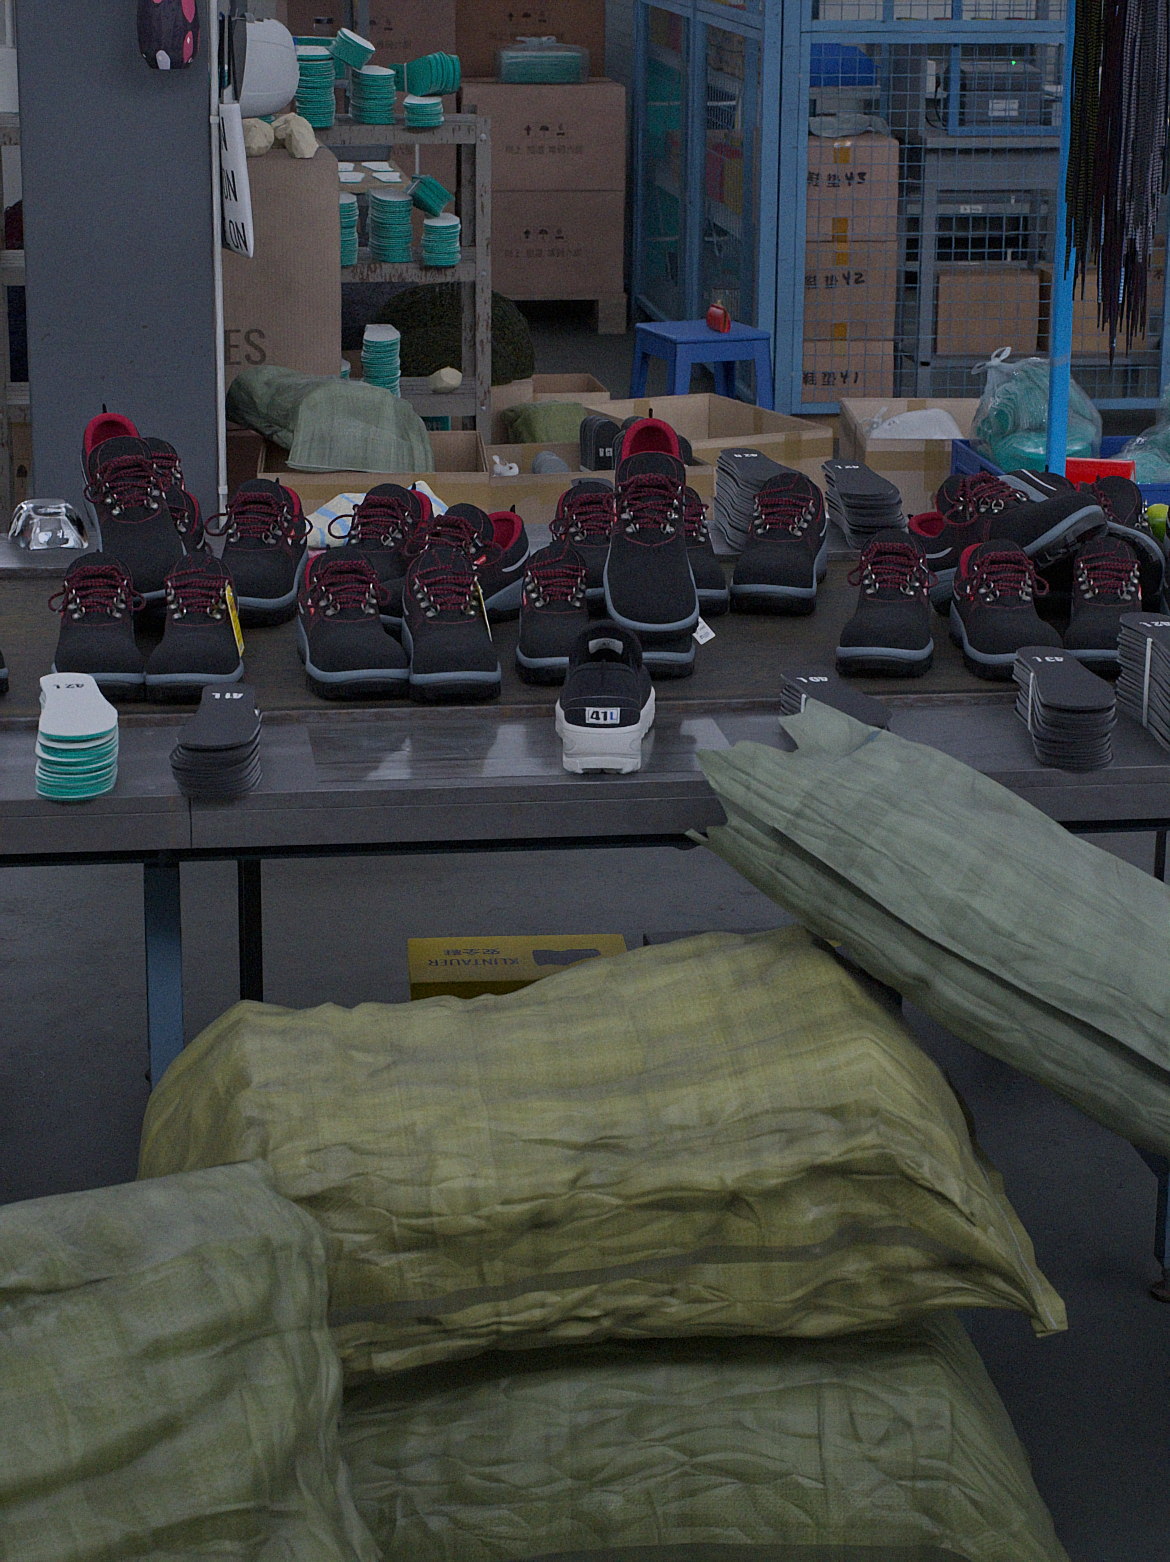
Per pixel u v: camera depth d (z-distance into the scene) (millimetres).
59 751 3533
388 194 7823
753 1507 3241
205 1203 2933
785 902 3284
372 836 3613
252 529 4379
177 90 6268
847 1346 3303
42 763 3555
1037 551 4205
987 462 7657
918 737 3819
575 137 11855
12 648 4197
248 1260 2828
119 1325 2751
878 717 3687
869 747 3376
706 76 10801
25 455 8206
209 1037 3425
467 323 8168
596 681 3621
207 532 4412
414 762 3698
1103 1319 4102
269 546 4373
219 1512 2742
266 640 4249
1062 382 4796
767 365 8997
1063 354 4785
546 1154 3136
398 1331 3136
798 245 9761
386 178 9778
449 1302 3135
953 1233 3138
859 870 3230
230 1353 2799
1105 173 4452
